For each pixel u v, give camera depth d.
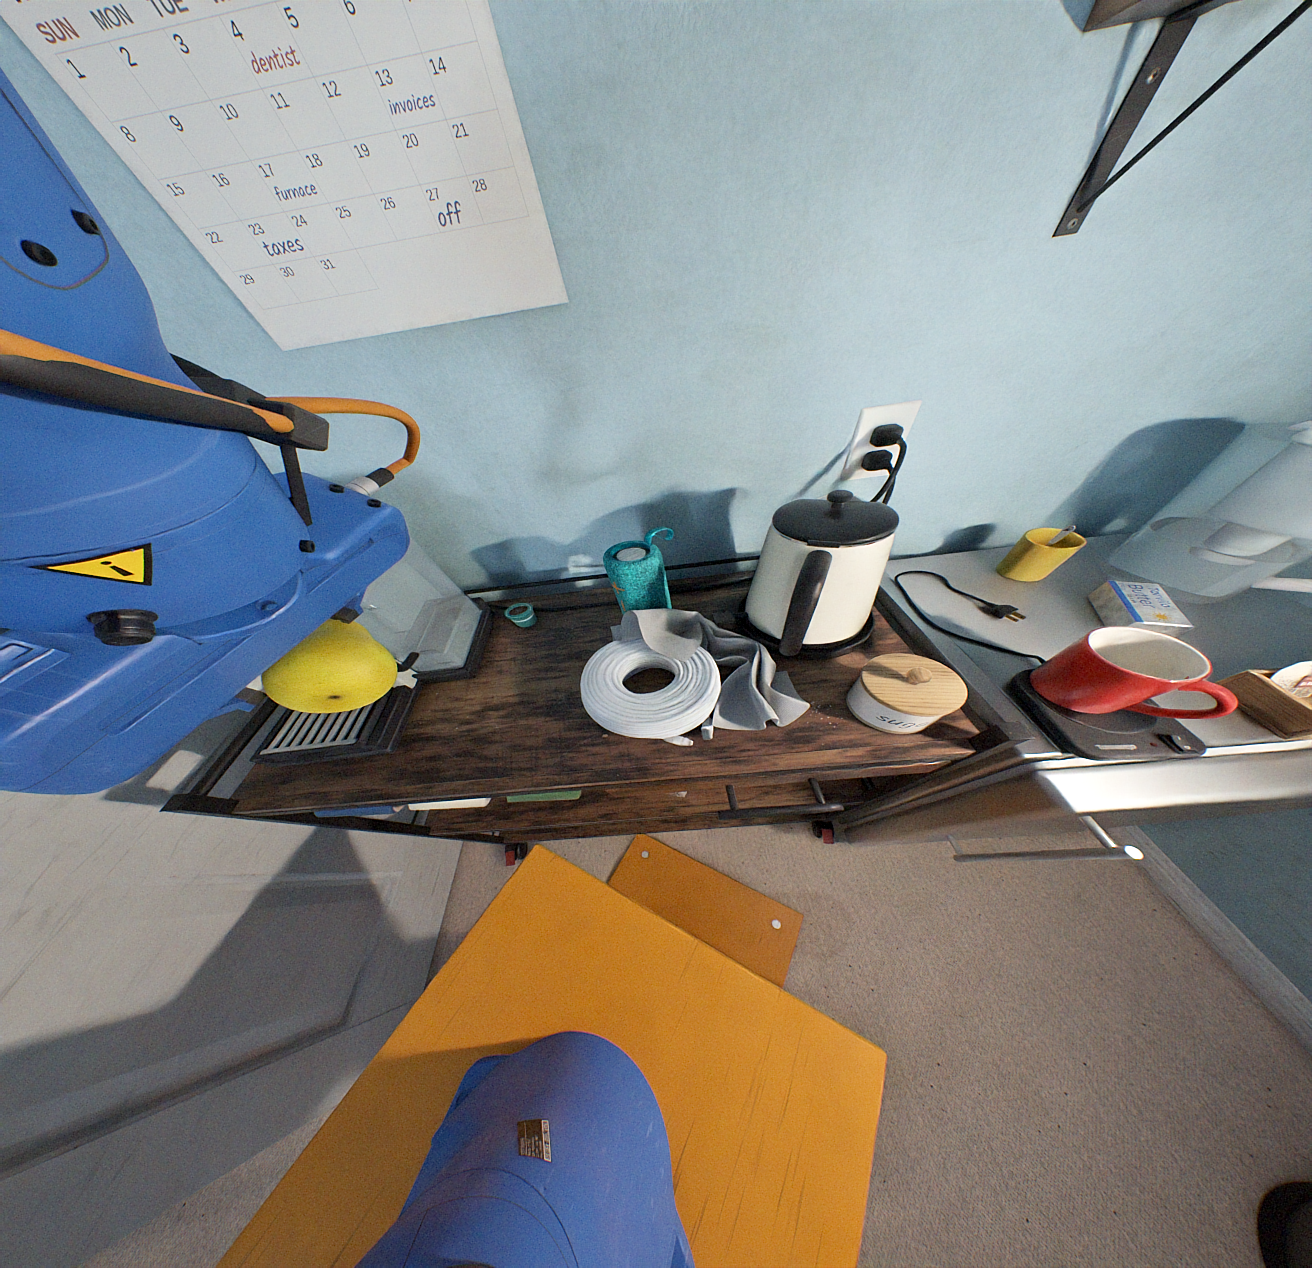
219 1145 0.504
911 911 0.875
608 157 0.290
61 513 0.075
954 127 0.287
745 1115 0.262
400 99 0.261
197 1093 0.494
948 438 0.503
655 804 0.721
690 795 0.725
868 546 0.357
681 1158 0.252
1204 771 0.361
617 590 0.479
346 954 0.718
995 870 0.911
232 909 0.567
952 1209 0.602
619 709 0.414
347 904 0.739
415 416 0.442
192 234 0.308
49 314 0.056
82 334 0.060
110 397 0.059
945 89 0.273
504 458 0.492
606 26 0.245
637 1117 0.251
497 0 0.236
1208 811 0.430
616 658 0.472
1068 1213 0.587
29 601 0.088
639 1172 0.226
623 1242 0.192
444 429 0.457
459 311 0.358
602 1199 0.196
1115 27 0.256
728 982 0.312
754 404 0.452
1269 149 0.305
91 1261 0.667
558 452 0.490
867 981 0.800
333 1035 0.667
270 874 0.620
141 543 0.088
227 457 0.095
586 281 0.350
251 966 0.576
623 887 0.973
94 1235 0.401
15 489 0.068
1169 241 0.349
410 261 0.328
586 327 0.379
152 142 0.270
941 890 0.896
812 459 0.518
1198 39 0.261
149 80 0.250
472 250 0.324
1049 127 0.290
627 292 0.358
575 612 0.633
